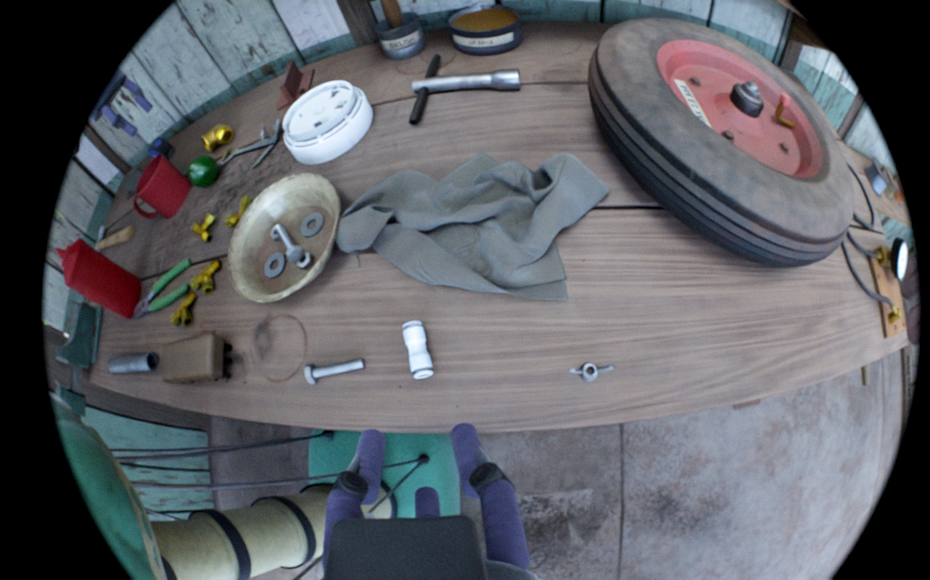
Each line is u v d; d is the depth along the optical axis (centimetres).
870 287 27.0
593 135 37.7
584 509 101.2
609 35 28.8
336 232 33.4
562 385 30.5
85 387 53.5
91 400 55.6
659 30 28.3
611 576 92.2
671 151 24.0
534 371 31.1
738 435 99.6
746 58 27.2
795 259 23.5
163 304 38.4
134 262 44.8
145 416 83.2
